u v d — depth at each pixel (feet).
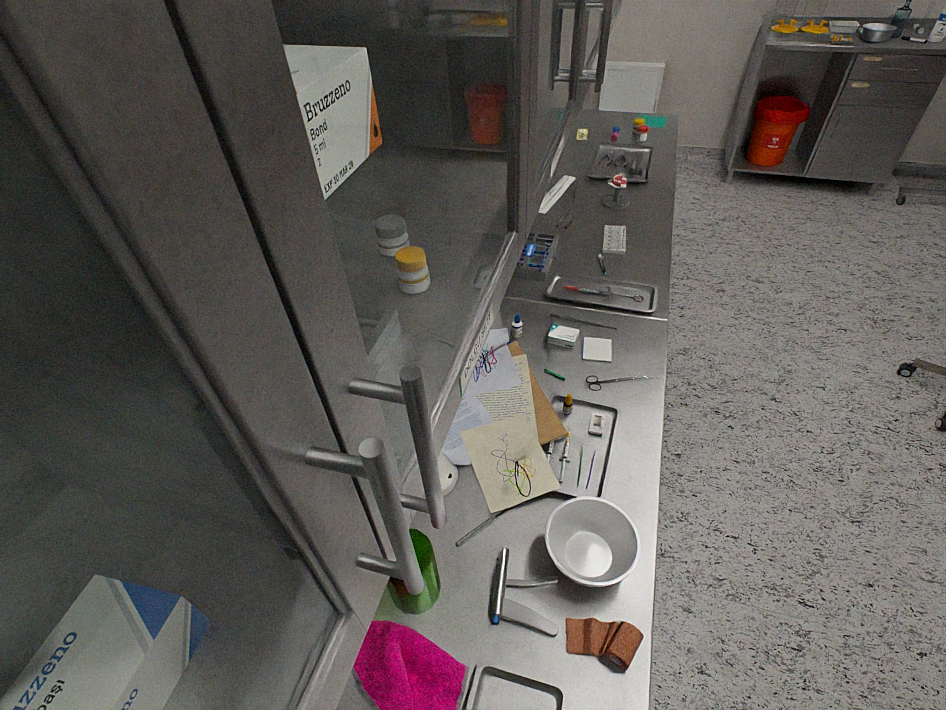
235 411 0.660
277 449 0.758
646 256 5.214
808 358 8.196
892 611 5.525
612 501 3.308
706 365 8.179
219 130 0.563
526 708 2.532
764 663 5.230
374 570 1.108
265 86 0.607
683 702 5.024
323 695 1.073
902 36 9.974
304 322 0.769
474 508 3.313
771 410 7.496
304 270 0.747
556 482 3.356
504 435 3.683
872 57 9.855
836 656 5.248
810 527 6.223
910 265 9.797
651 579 2.952
